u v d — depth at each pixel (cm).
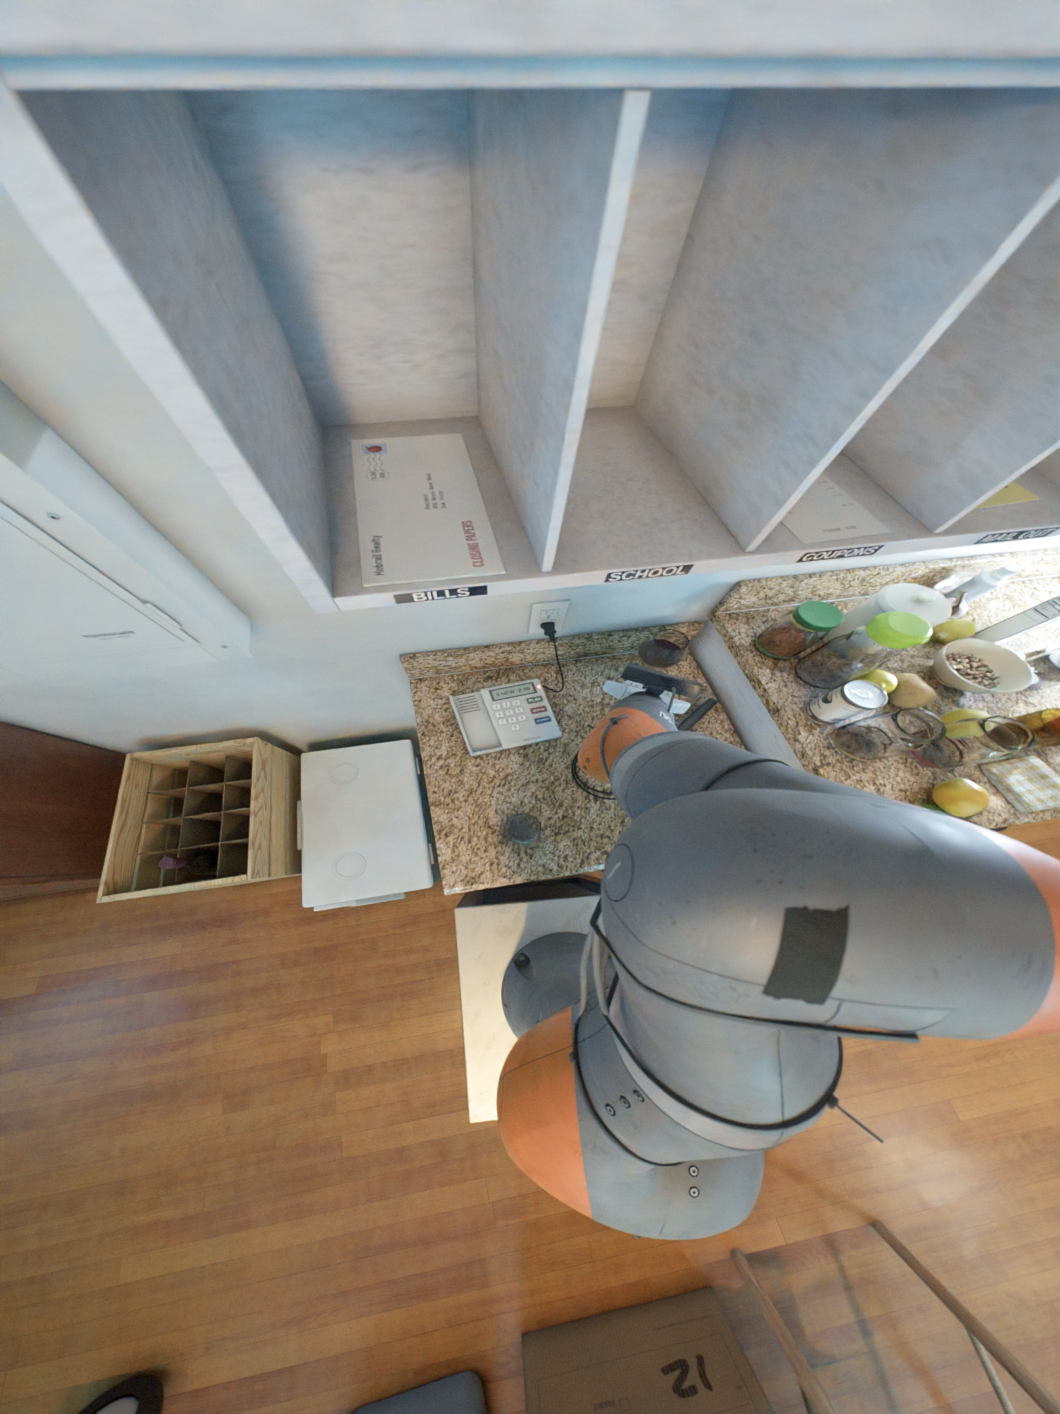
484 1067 68.8
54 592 47.5
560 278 18.2
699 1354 88.4
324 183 27.2
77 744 109.2
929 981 15.7
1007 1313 99.5
